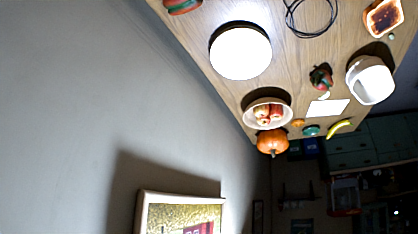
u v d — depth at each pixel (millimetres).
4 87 70
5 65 66
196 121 494
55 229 113
